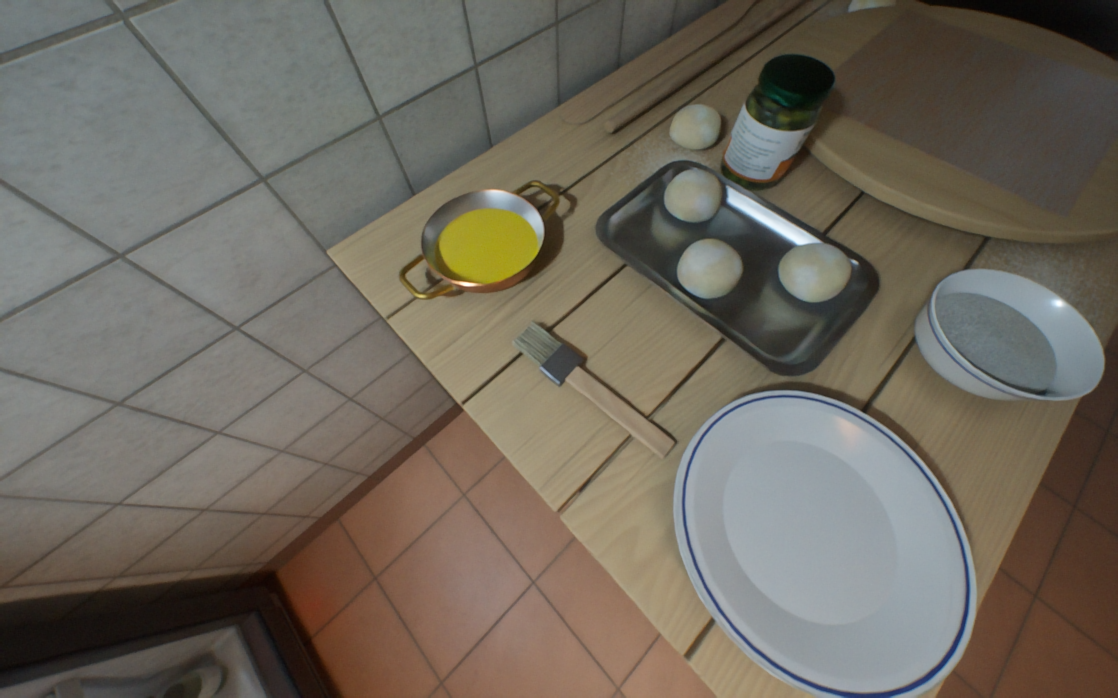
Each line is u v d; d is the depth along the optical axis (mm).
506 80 559
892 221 503
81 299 382
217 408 575
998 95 548
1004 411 389
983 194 467
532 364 426
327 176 471
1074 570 996
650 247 490
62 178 322
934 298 378
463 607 996
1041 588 981
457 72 500
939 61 589
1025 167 483
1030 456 369
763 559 320
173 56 322
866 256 479
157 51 314
